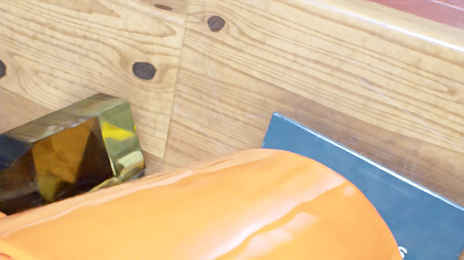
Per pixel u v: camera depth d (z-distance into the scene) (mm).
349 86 283
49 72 447
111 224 53
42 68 449
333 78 285
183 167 80
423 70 265
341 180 86
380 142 285
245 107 312
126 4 398
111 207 57
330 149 280
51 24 431
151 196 62
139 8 394
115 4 401
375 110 281
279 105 302
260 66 300
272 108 305
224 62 309
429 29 268
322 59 285
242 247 58
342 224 76
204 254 54
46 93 455
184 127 333
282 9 286
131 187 65
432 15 388
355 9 274
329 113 292
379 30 268
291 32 287
